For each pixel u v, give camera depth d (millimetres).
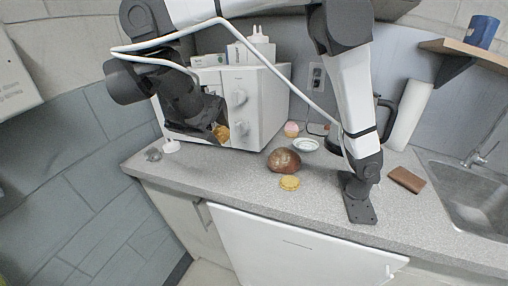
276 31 577
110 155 530
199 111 286
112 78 183
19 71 184
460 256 299
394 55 495
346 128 293
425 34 407
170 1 131
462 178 582
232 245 654
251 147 562
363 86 227
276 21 549
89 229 508
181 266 1115
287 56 636
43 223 360
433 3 337
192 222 746
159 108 571
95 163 485
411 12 384
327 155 586
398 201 426
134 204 683
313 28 194
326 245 437
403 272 465
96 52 366
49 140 336
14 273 288
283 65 541
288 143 645
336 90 250
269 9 465
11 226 279
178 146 620
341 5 140
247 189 456
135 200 684
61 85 319
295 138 678
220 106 309
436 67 459
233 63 499
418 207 409
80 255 485
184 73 209
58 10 230
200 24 157
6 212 265
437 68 459
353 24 154
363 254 409
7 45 147
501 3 239
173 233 976
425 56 452
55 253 401
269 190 454
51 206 377
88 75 374
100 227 550
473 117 498
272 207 411
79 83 360
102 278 580
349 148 331
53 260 396
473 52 276
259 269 737
